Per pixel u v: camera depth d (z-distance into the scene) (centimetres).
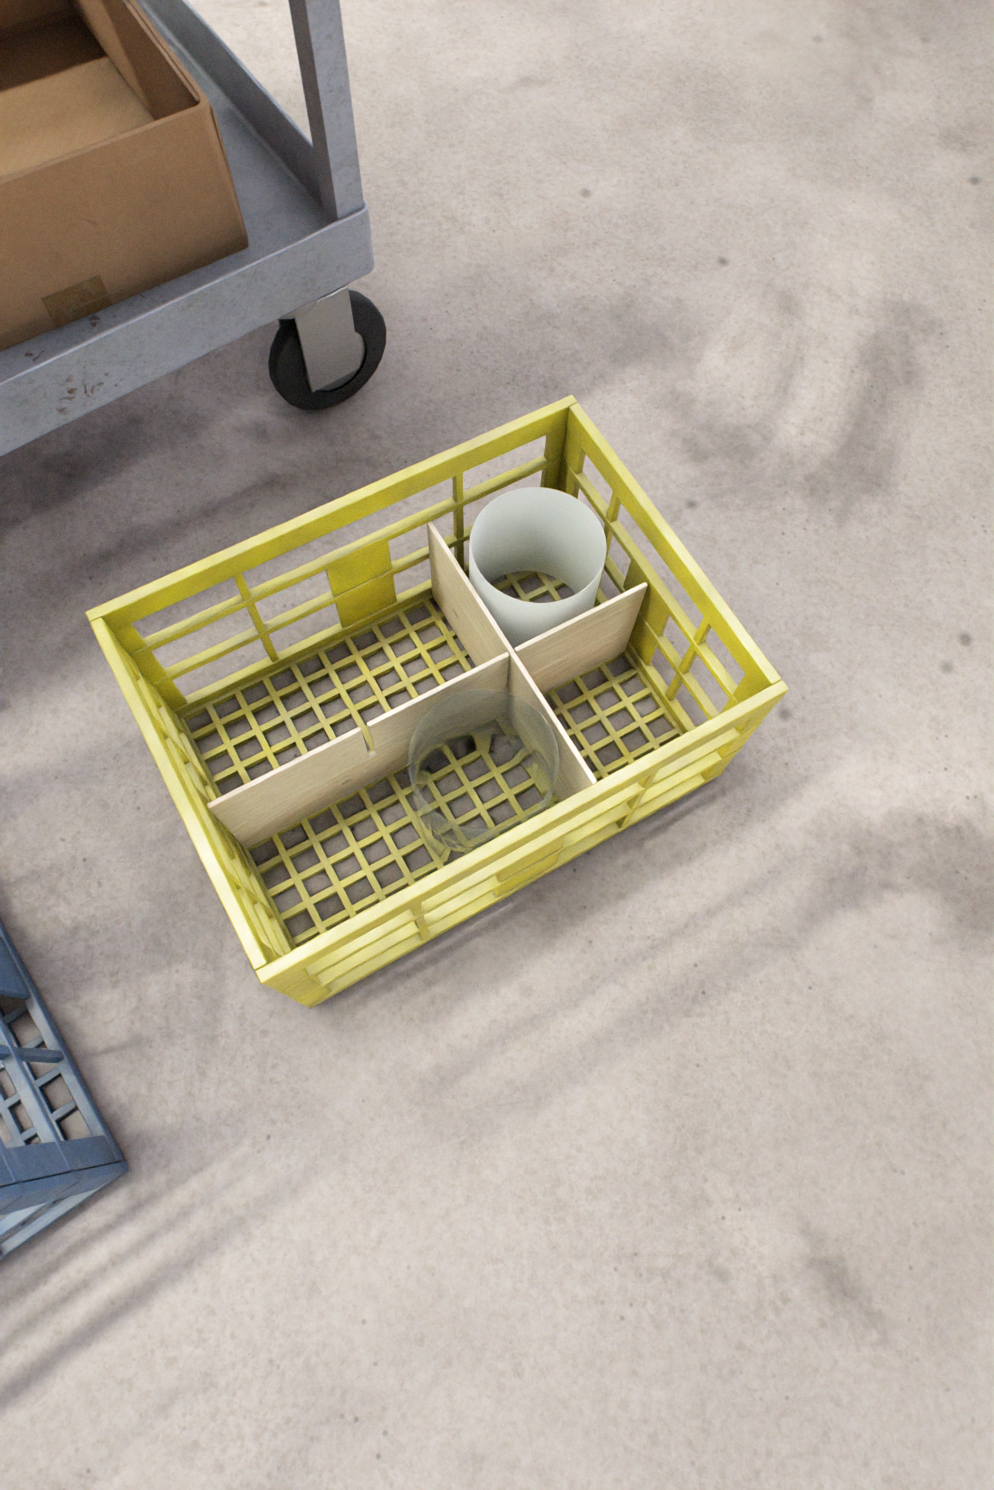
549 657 75.3
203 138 67.8
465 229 102.8
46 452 90.2
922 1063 73.1
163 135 66.0
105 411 92.2
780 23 117.1
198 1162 68.6
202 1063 71.0
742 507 91.1
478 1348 65.1
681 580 68.0
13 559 85.9
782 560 89.1
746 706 62.6
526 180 105.8
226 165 70.9
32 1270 65.8
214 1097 70.2
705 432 94.2
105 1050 71.1
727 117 110.8
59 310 72.2
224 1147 69.0
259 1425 63.1
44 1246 66.3
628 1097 71.4
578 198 105.2
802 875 78.1
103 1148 65.6
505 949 75.0
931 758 82.4
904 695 84.5
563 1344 65.4
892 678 85.1
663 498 91.1
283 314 75.2
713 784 80.7
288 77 110.2
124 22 72.4
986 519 91.7
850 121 111.3
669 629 85.9
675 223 104.4
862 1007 74.5
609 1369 65.0
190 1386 63.7
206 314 70.6
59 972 73.0
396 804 79.0
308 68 61.9
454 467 70.0
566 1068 72.0
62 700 81.1
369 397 94.1
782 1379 65.2
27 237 66.4
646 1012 73.7
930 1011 74.6
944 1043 73.7
